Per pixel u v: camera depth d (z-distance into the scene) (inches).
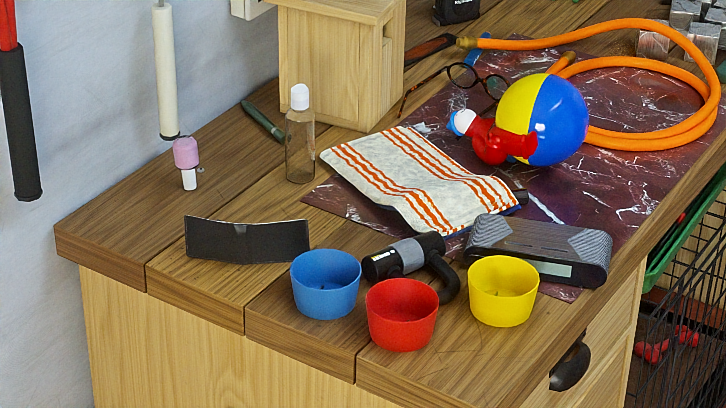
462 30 85.02
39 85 63.71
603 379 73.97
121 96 69.12
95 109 67.73
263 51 78.85
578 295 62.55
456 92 78.26
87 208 67.91
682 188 70.32
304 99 67.77
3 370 67.91
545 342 59.79
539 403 65.69
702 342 111.76
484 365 58.44
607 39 84.27
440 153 71.75
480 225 64.60
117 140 70.09
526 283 61.92
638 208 68.60
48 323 69.88
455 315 61.27
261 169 71.18
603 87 79.03
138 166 72.21
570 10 87.61
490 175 70.95
